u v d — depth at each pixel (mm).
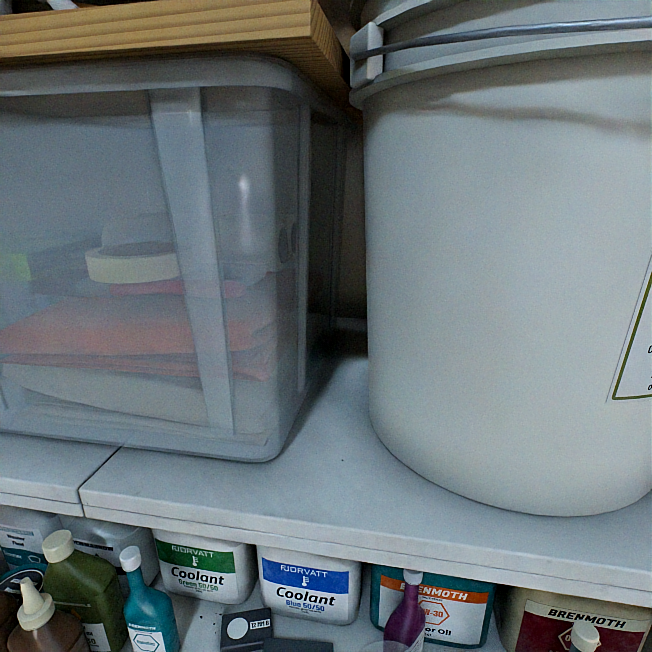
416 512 300
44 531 786
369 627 740
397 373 323
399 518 295
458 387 281
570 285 228
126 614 650
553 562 264
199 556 745
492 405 272
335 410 427
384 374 343
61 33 214
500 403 269
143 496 317
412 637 611
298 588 723
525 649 674
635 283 223
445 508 303
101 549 753
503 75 206
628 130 195
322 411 426
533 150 211
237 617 737
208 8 197
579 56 190
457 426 292
